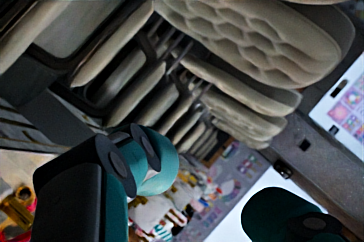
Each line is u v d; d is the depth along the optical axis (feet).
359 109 19.325
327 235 0.639
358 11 19.540
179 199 9.194
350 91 19.387
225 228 19.417
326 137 19.289
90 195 0.460
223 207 19.468
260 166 19.460
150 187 0.665
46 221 0.452
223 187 19.511
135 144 0.604
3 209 2.485
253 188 19.430
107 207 0.461
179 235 19.522
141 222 6.541
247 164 19.498
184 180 10.790
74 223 0.434
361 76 19.390
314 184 18.675
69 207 0.451
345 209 18.519
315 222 0.665
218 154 18.715
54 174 0.510
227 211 19.448
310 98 19.415
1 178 2.523
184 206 9.183
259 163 19.469
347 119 19.334
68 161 0.510
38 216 0.468
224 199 19.482
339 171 18.612
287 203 0.692
